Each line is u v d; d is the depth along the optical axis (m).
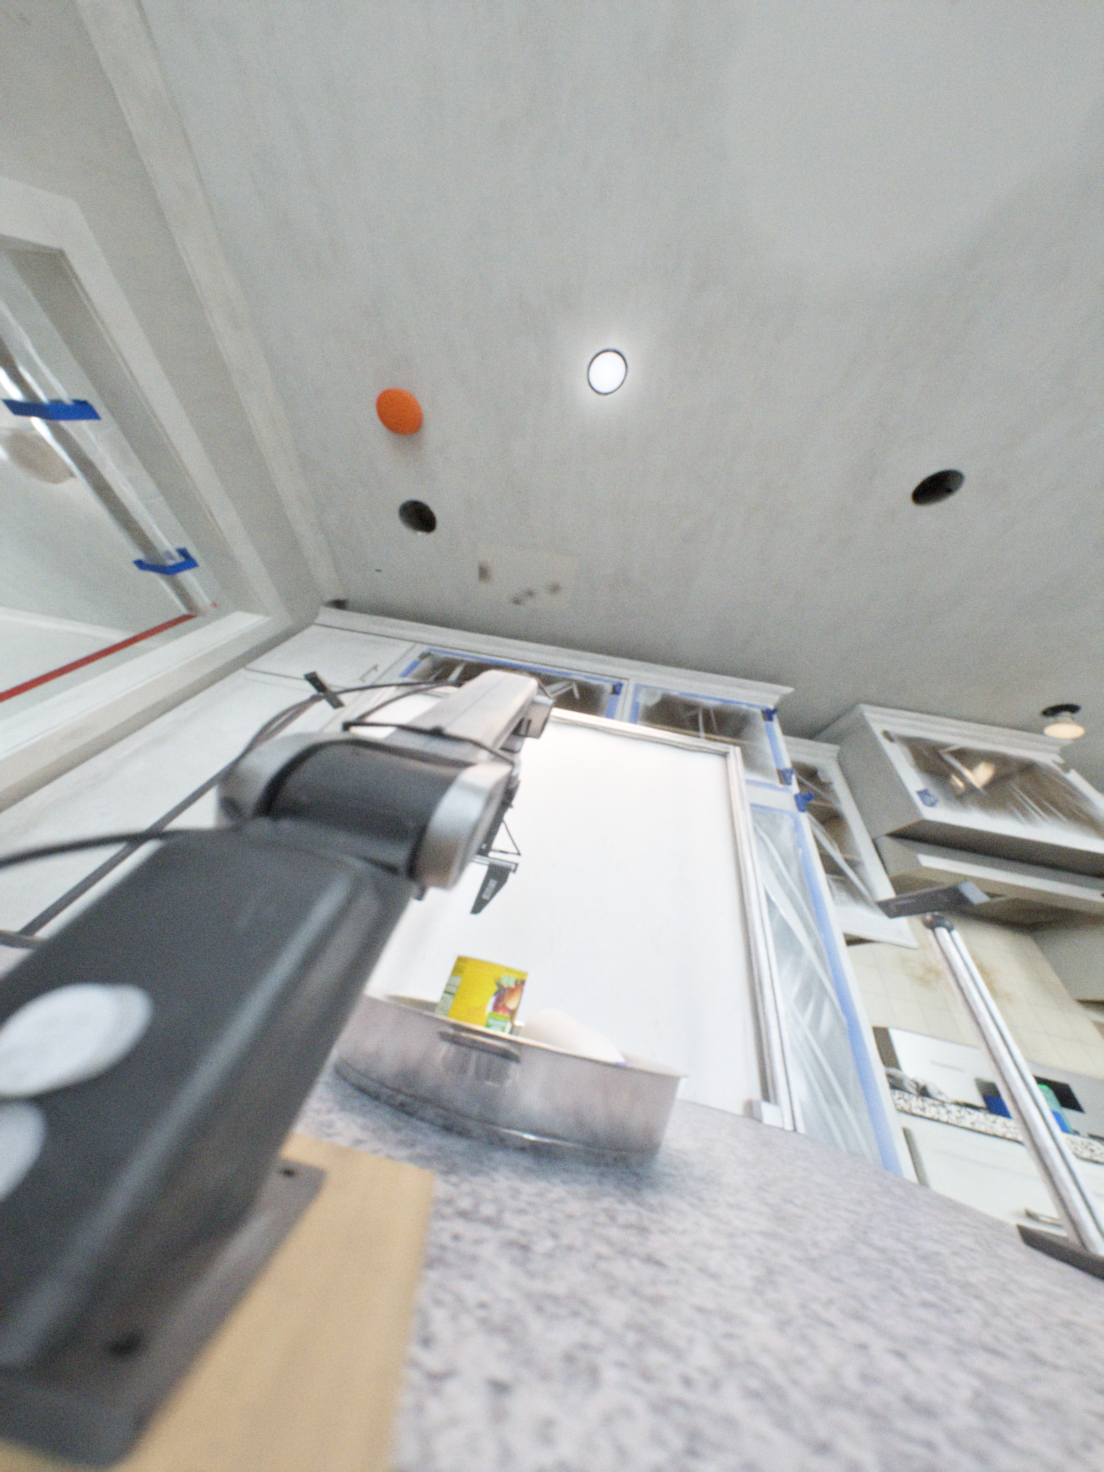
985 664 1.524
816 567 1.364
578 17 0.697
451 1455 0.072
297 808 0.134
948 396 0.973
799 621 1.540
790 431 1.088
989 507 1.132
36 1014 0.069
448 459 1.328
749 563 1.400
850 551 1.301
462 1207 0.155
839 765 1.836
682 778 1.146
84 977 0.079
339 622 1.870
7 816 0.988
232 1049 0.074
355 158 0.869
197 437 1.167
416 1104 0.239
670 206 0.835
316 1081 0.104
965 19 0.635
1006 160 0.720
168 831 0.110
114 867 0.553
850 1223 0.249
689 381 1.049
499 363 1.100
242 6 0.753
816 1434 0.096
